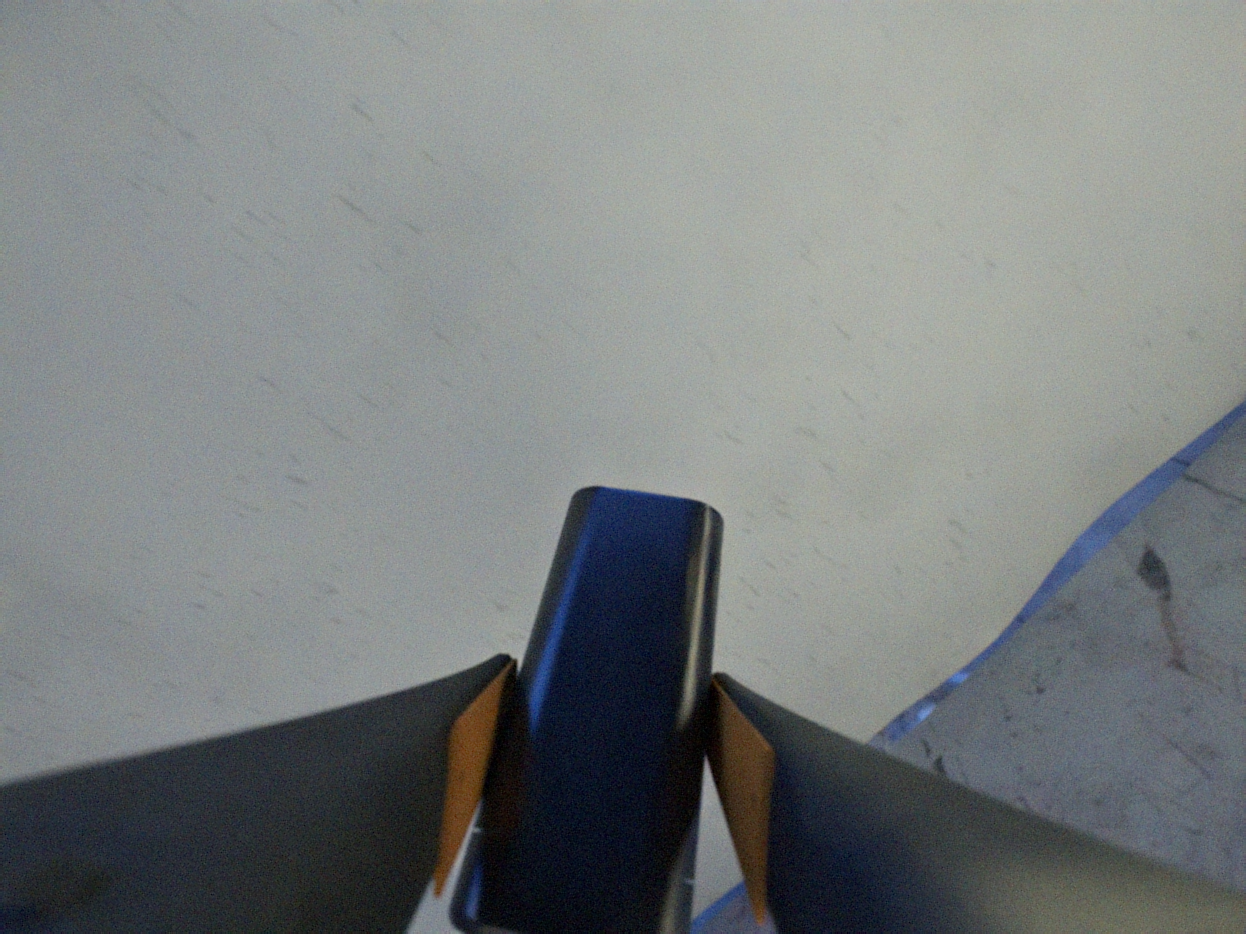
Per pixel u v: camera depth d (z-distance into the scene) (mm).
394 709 61
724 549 248
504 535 233
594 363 207
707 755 92
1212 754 199
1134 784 211
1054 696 248
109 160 170
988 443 251
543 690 82
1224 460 245
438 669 244
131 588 214
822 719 298
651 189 193
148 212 177
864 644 278
